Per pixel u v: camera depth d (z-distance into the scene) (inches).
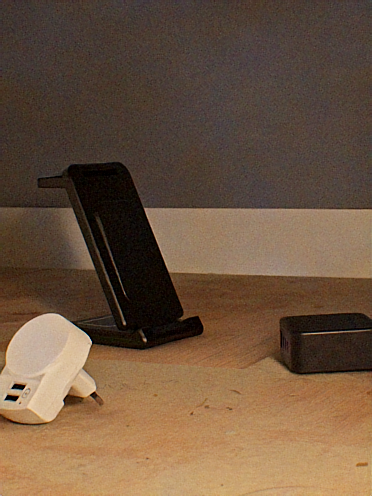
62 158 57.84
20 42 58.36
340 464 22.81
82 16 56.77
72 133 57.50
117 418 27.11
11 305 45.91
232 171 54.14
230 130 54.02
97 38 56.52
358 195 51.74
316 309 43.24
